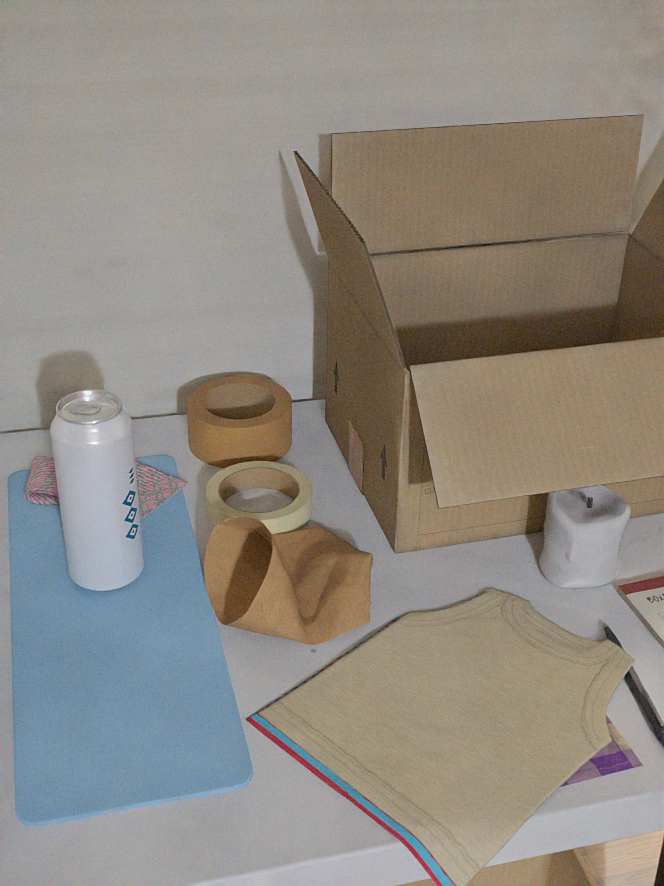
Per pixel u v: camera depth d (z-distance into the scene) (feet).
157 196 3.764
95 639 3.084
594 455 3.148
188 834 2.562
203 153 3.728
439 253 3.877
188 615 3.176
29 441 3.960
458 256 3.902
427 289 3.936
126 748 2.756
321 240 3.993
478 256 3.923
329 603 3.182
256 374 4.207
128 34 3.480
